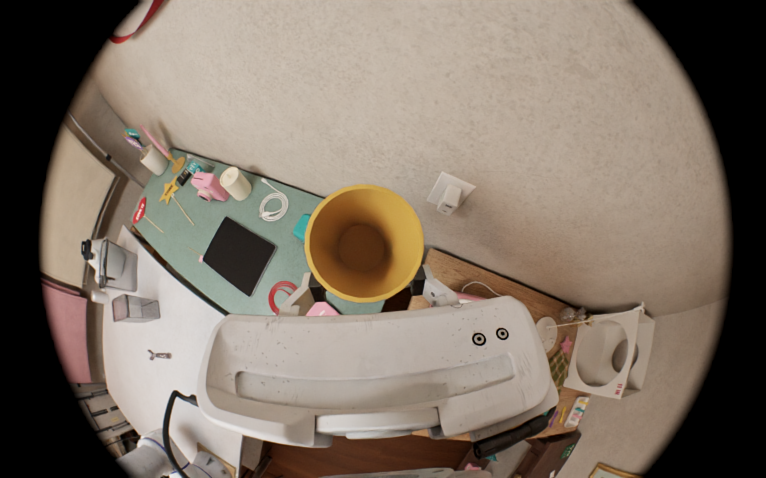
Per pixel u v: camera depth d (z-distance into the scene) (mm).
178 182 618
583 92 123
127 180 799
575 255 406
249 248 575
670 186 100
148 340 482
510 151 264
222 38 164
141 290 538
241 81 272
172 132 536
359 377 87
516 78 160
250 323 105
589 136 165
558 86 138
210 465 304
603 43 54
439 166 364
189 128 481
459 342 100
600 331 658
